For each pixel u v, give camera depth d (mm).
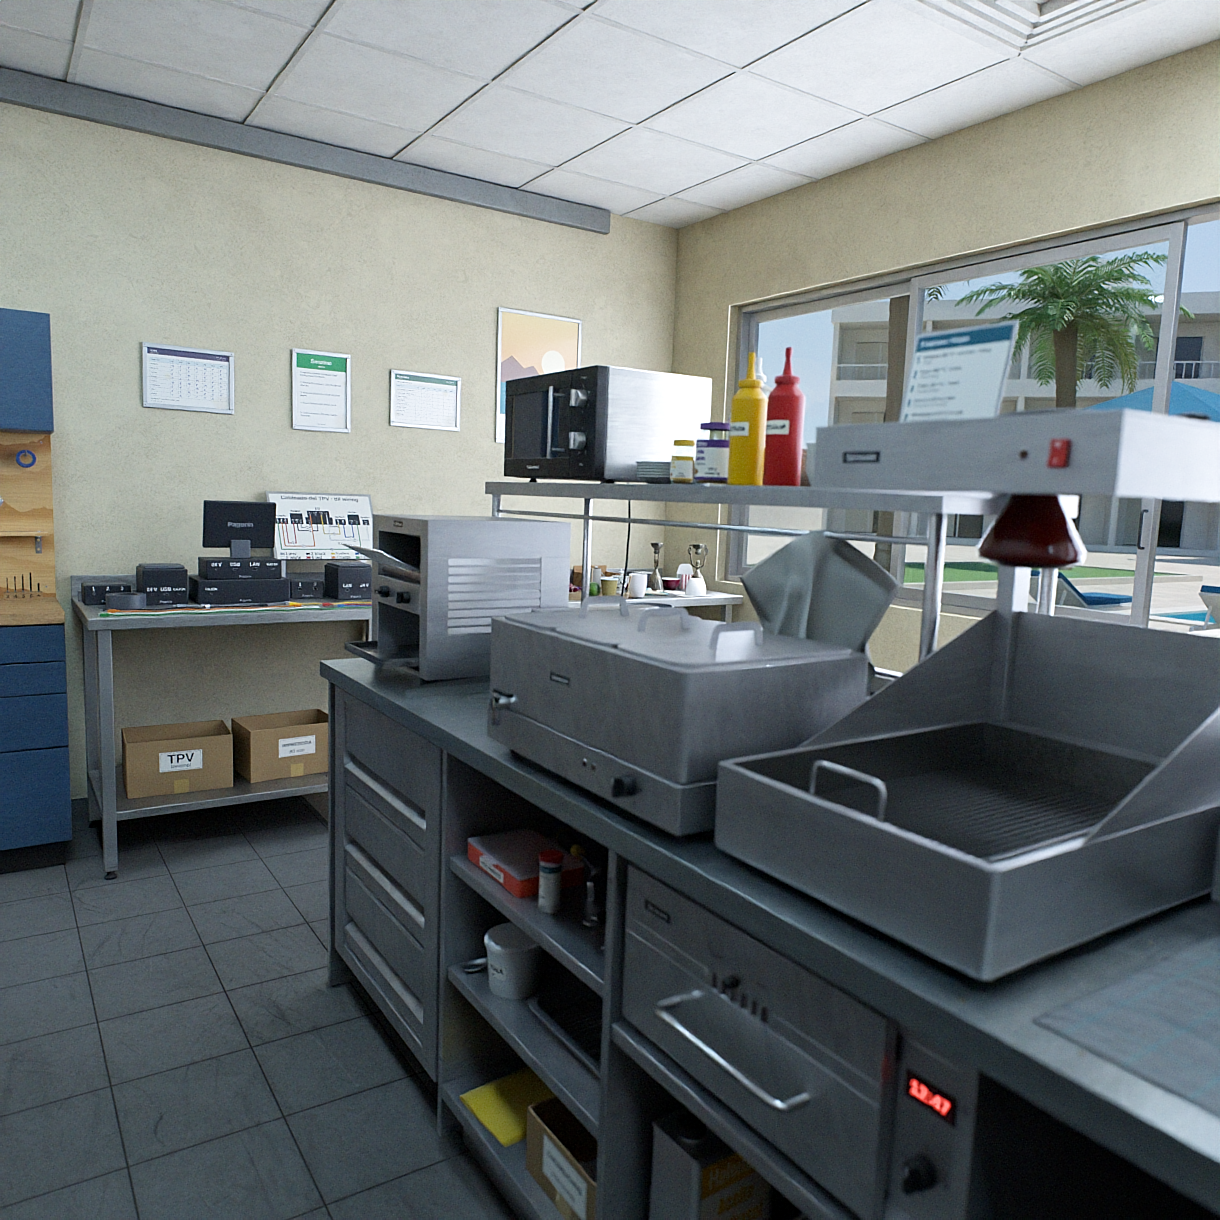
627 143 3776
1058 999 886
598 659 1361
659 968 1298
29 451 3420
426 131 3724
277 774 3626
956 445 1044
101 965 2643
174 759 3401
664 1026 1293
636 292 4849
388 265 4131
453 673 2193
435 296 4265
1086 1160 998
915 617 3767
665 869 1219
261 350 3886
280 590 3641
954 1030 856
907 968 935
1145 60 2928
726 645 1384
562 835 1943
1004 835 1142
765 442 1741
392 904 2172
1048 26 2694
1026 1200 939
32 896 3059
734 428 1797
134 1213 1755
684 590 4741
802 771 1256
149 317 3647
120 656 3735
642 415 2234
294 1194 1817
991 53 2920
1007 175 3362
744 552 4775
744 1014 1152
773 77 3141
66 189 3450
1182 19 2679
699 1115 1220
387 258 4125
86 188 3483
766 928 1062
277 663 4076
